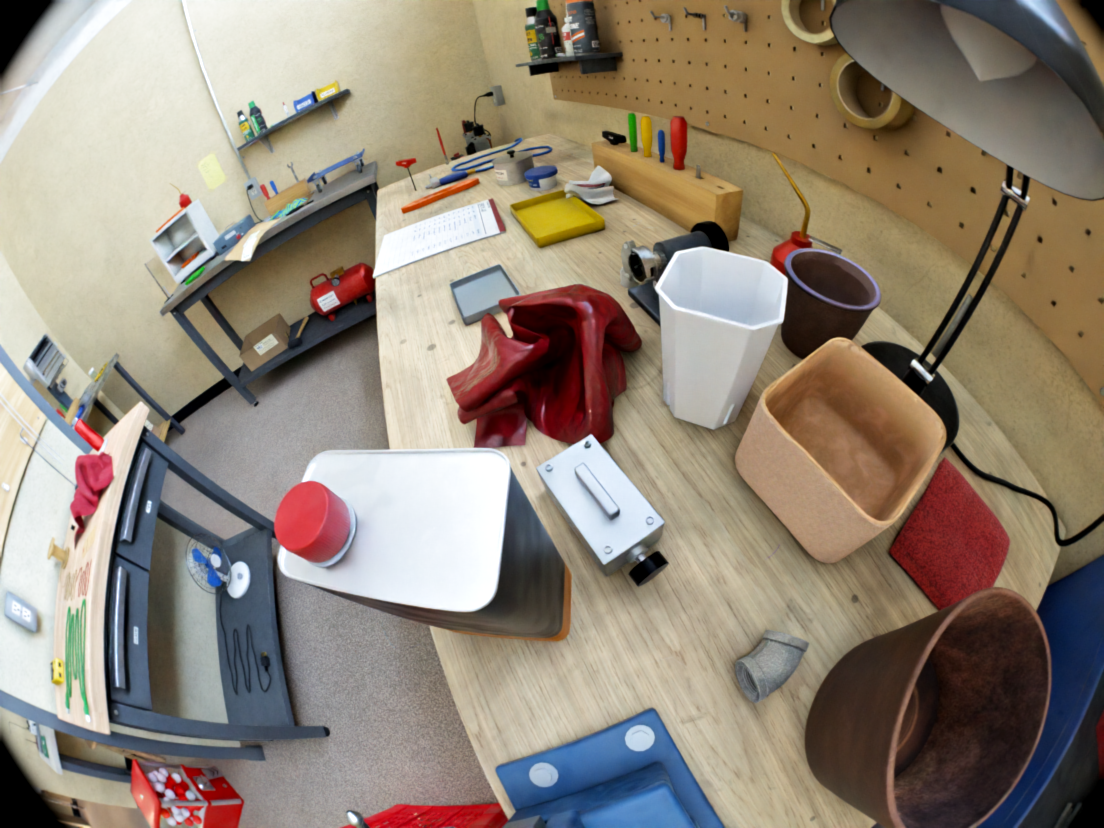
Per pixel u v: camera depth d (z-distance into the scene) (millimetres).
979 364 307
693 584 276
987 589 111
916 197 295
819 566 261
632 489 290
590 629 266
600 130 968
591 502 288
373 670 977
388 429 421
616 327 364
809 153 419
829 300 312
